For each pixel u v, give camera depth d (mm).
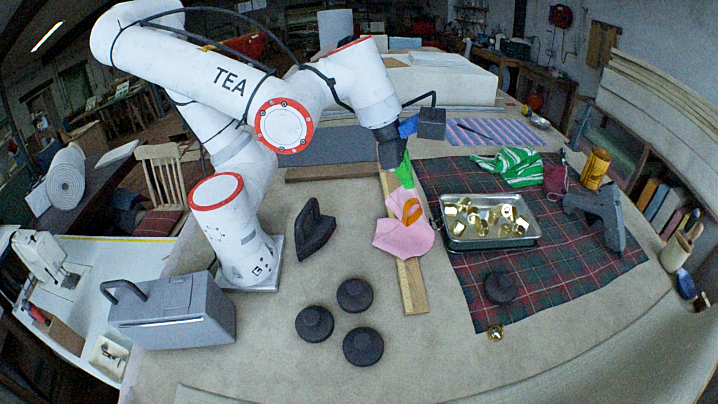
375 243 617
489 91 1280
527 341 393
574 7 1878
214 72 291
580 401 255
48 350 827
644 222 556
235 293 531
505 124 1131
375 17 9226
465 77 1231
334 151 983
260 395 359
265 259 539
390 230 639
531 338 395
